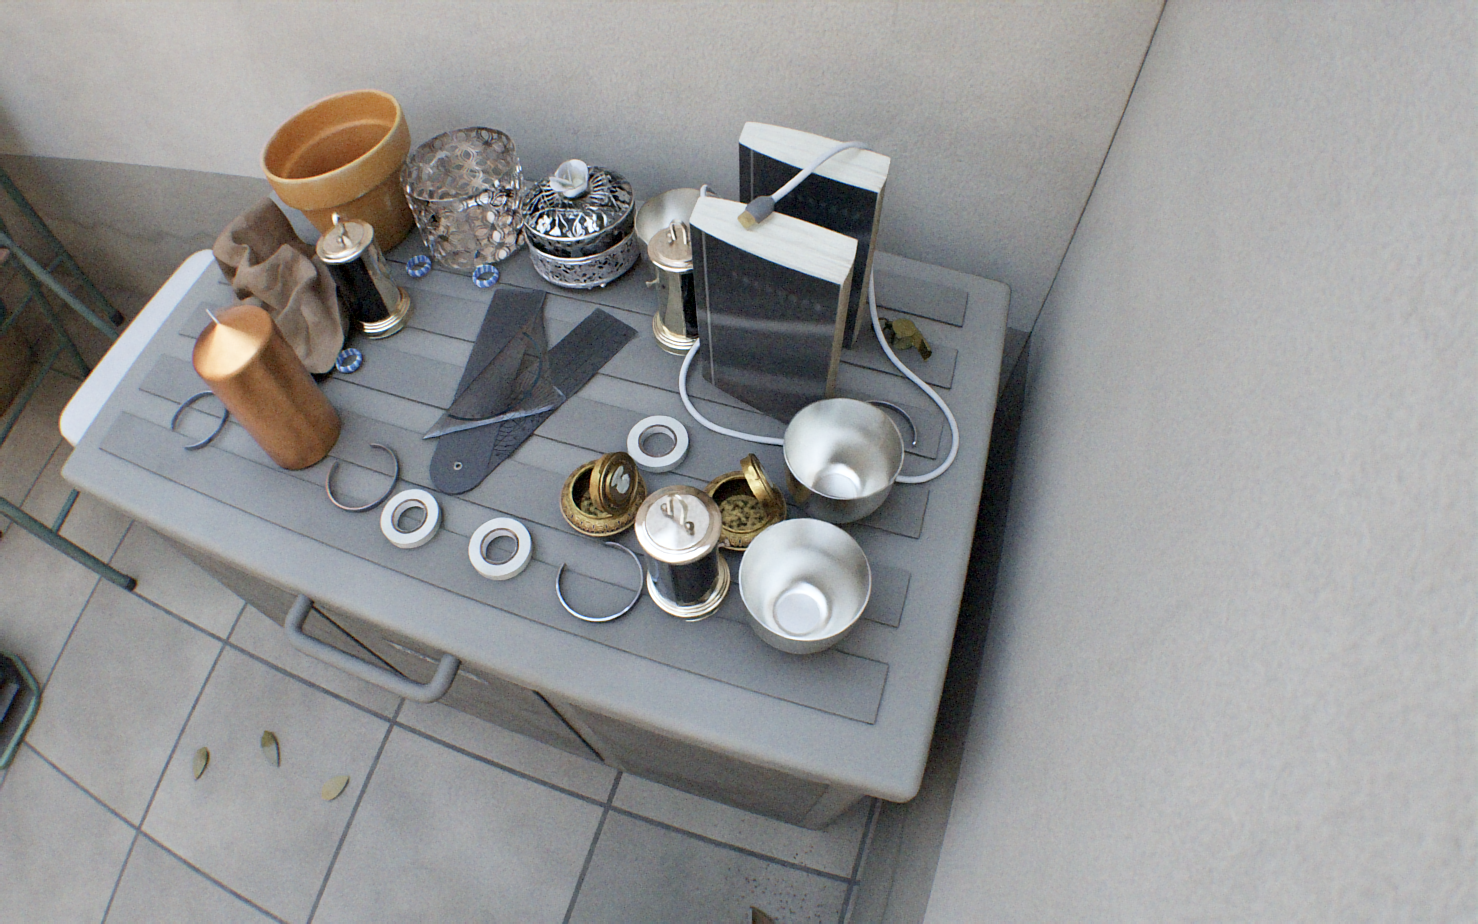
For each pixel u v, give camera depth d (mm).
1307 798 171
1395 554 164
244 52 787
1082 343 587
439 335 678
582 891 914
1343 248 218
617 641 535
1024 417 764
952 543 577
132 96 898
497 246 699
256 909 870
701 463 608
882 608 548
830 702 514
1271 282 273
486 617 545
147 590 1105
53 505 1182
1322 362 223
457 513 587
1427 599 147
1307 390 230
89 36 803
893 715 512
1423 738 134
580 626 540
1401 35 184
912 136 678
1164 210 435
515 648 534
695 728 509
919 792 743
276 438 561
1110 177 600
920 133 672
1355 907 135
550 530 581
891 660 532
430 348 670
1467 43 148
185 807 933
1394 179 189
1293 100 268
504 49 714
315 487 594
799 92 673
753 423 630
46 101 948
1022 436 750
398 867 917
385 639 665
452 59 739
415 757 996
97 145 1021
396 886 904
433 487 595
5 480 1208
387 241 717
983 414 637
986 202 713
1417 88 175
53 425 1276
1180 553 309
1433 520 151
